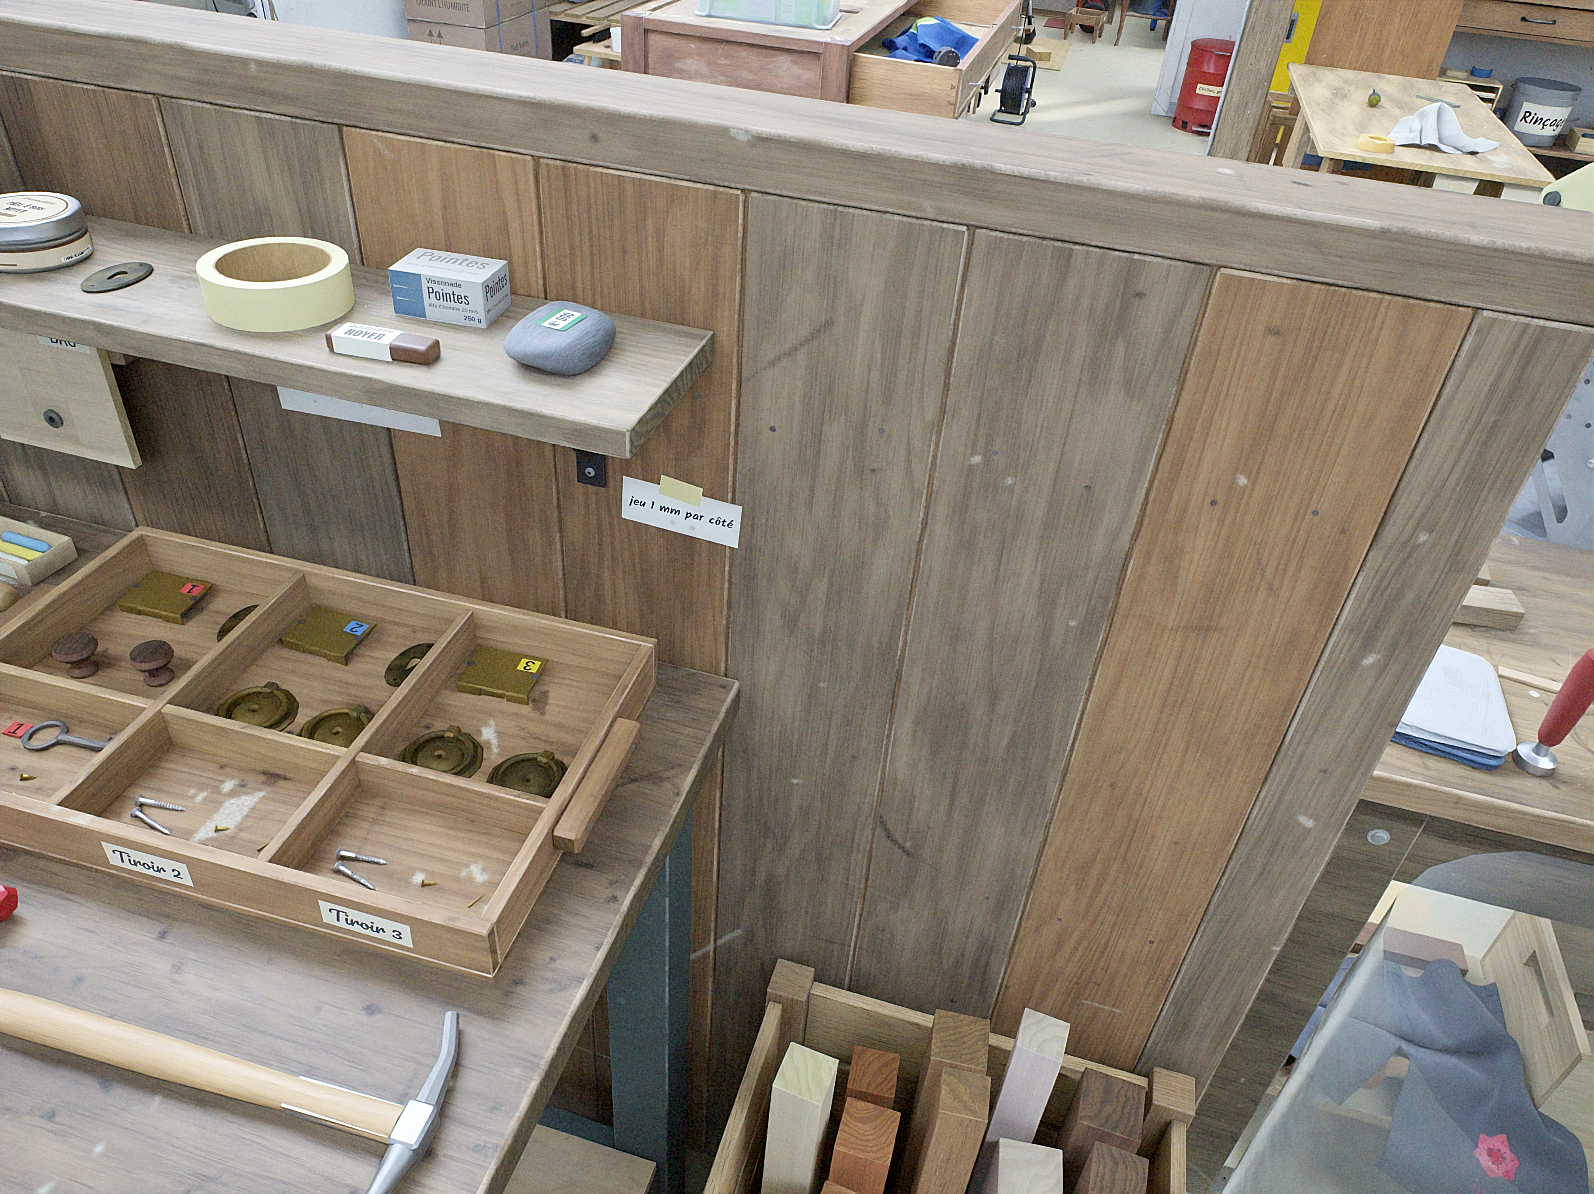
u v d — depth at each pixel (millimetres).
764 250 764
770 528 893
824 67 2623
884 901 1108
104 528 1070
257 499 1035
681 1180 1405
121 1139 620
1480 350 676
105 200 890
